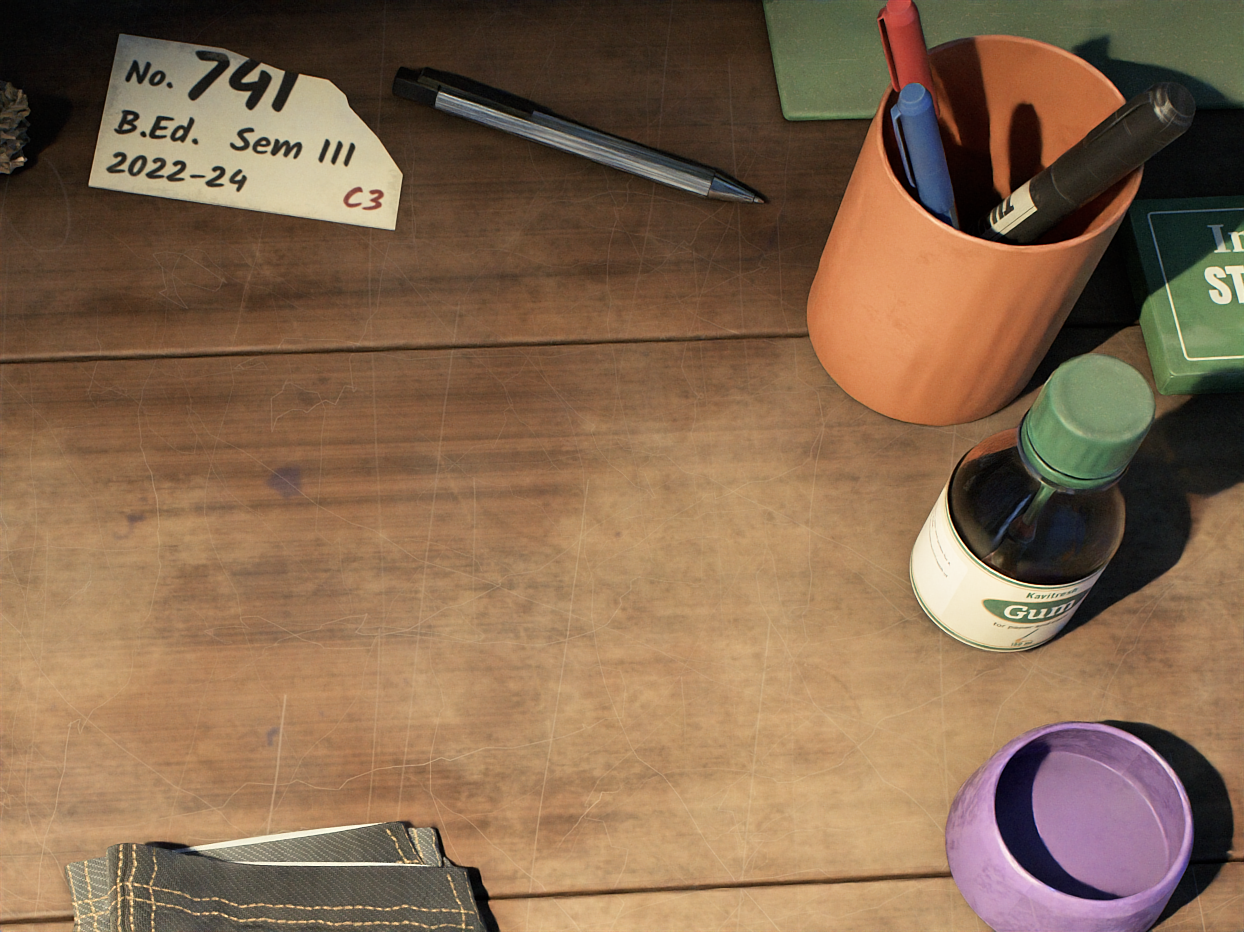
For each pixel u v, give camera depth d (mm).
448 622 822
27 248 868
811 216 891
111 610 817
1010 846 797
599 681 817
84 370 851
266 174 884
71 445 840
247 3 913
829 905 792
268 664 813
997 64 810
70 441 840
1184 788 780
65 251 868
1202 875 803
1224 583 844
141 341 856
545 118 888
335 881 774
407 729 807
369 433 848
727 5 924
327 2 915
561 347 865
